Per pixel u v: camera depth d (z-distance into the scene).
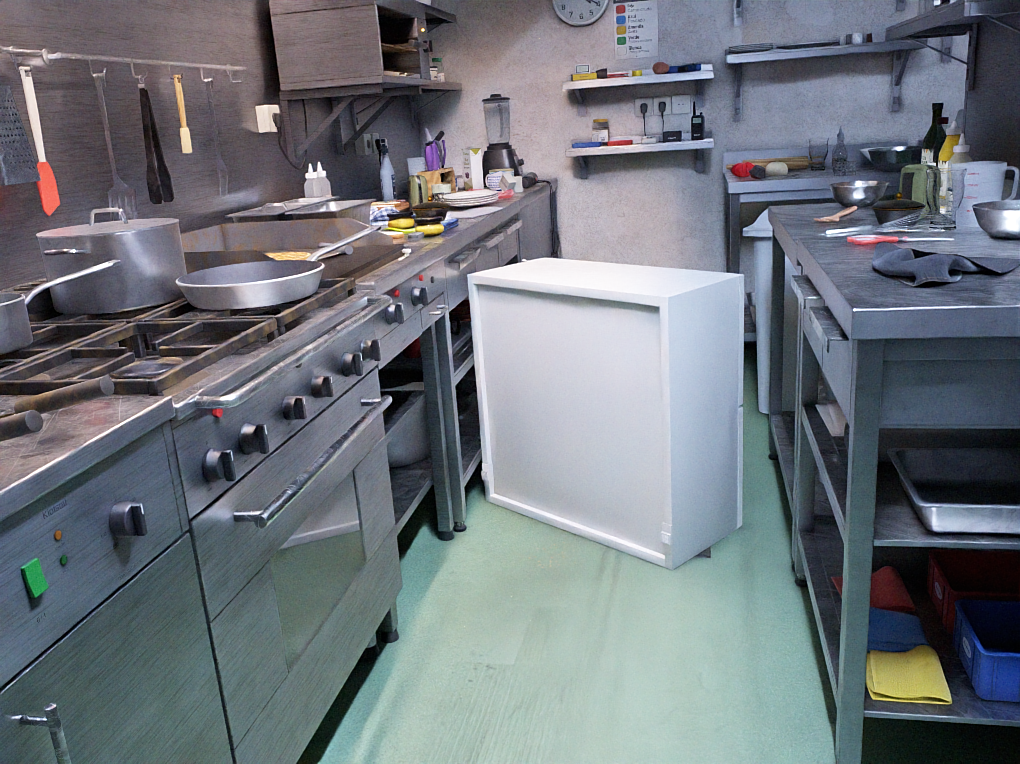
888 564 2.046
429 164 3.714
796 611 2.231
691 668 2.036
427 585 2.485
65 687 1.005
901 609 1.911
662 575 2.448
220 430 1.336
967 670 1.683
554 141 4.600
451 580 2.503
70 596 1.014
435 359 2.584
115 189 2.172
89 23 2.147
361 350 1.890
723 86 4.366
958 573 1.951
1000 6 1.929
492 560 2.599
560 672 2.056
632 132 4.512
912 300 1.423
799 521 2.287
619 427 2.504
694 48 4.340
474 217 3.077
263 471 1.468
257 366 1.421
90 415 1.131
